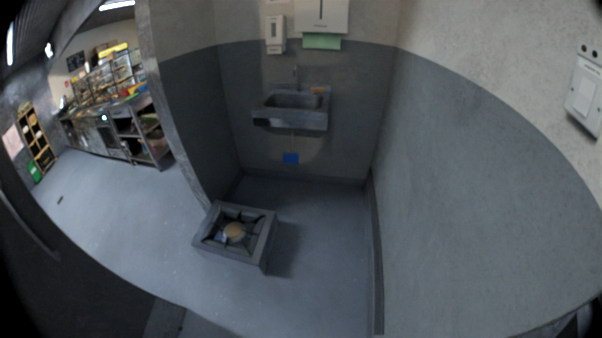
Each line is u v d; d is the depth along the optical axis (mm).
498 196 251
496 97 260
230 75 1191
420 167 642
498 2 166
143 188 1543
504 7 157
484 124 308
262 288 983
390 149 1034
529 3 88
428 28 523
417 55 657
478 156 329
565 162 98
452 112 442
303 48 1038
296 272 1084
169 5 542
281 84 1192
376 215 1122
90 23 1575
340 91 1189
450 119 454
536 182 158
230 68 1157
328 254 1190
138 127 1369
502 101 243
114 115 1313
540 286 87
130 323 344
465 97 375
